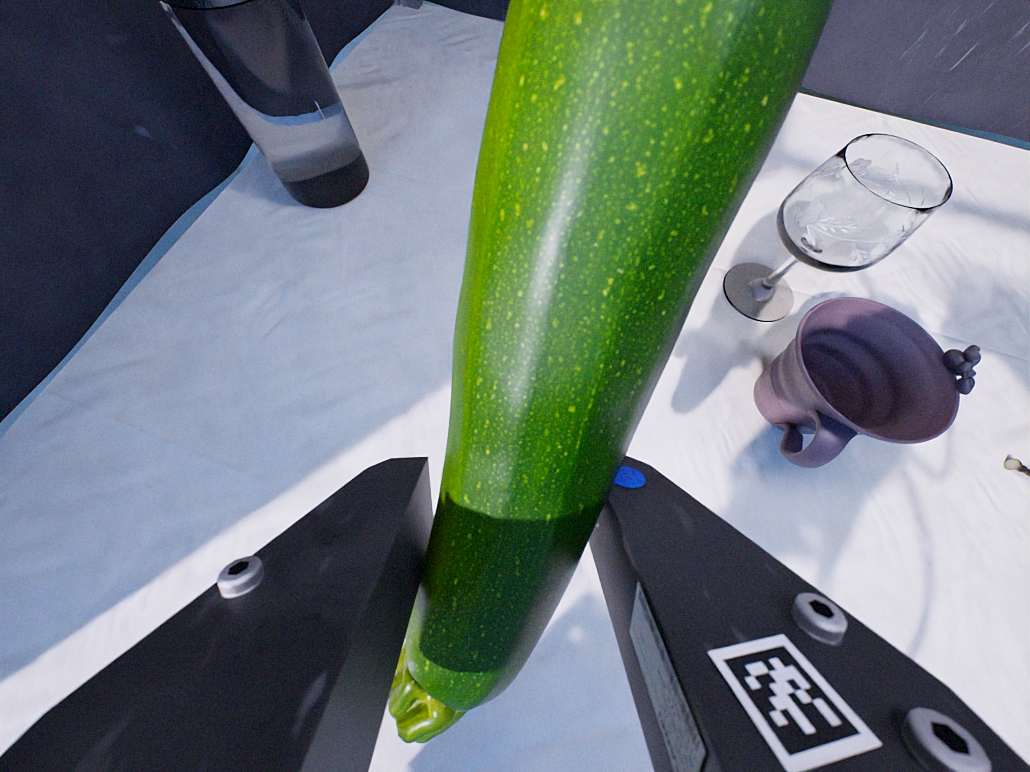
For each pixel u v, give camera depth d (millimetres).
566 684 235
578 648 242
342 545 66
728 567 61
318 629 51
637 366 59
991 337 344
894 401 253
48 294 289
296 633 50
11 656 231
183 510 267
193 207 1287
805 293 357
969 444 303
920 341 246
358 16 488
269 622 52
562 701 231
